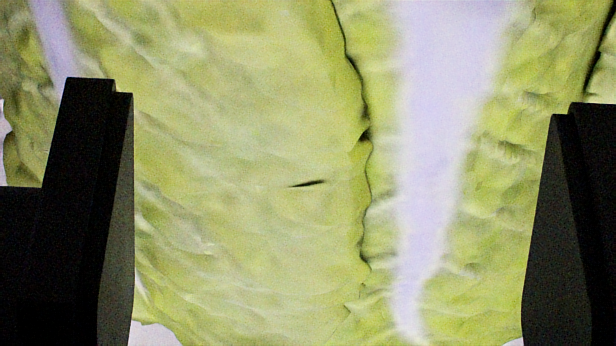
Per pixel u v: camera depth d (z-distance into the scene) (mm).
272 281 274
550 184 189
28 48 267
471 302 294
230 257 274
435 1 224
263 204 259
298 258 268
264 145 246
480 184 262
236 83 236
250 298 284
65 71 259
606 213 172
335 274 271
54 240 164
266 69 232
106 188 173
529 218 272
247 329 296
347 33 231
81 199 169
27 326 158
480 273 284
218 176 257
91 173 173
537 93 250
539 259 194
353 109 239
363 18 228
